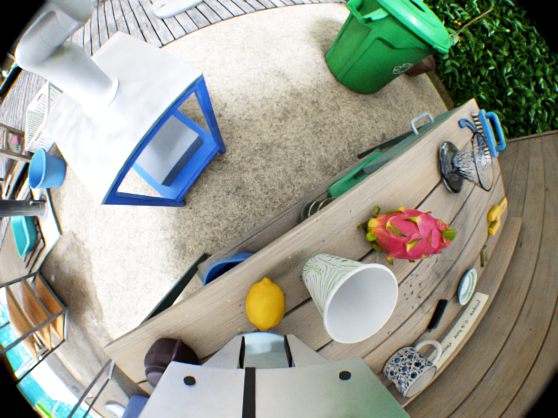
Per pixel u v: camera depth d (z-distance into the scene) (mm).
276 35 1033
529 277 213
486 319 270
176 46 902
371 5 479
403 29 488
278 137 1054
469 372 195
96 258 847
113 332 856
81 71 167
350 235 263
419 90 1286
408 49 599
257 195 1040
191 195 973
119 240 887
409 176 284
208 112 521
